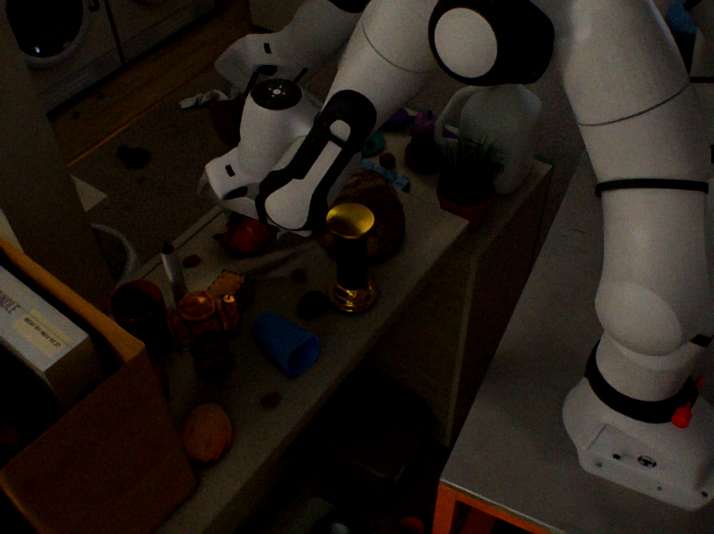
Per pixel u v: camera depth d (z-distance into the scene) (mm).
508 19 671
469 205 1439
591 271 1235
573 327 1158
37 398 983
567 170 2847
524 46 681
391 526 1926
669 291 713
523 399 1073
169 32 3518
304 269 1304
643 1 676
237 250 1290
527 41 680
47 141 1009
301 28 1167
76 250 1141
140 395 826
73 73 3170
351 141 893
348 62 868
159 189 2829
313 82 3282
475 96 1483
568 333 1151
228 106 1302
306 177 953
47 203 1055
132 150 2956
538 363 1115
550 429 1040
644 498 969
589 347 1132
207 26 3623
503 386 1089
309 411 1122
